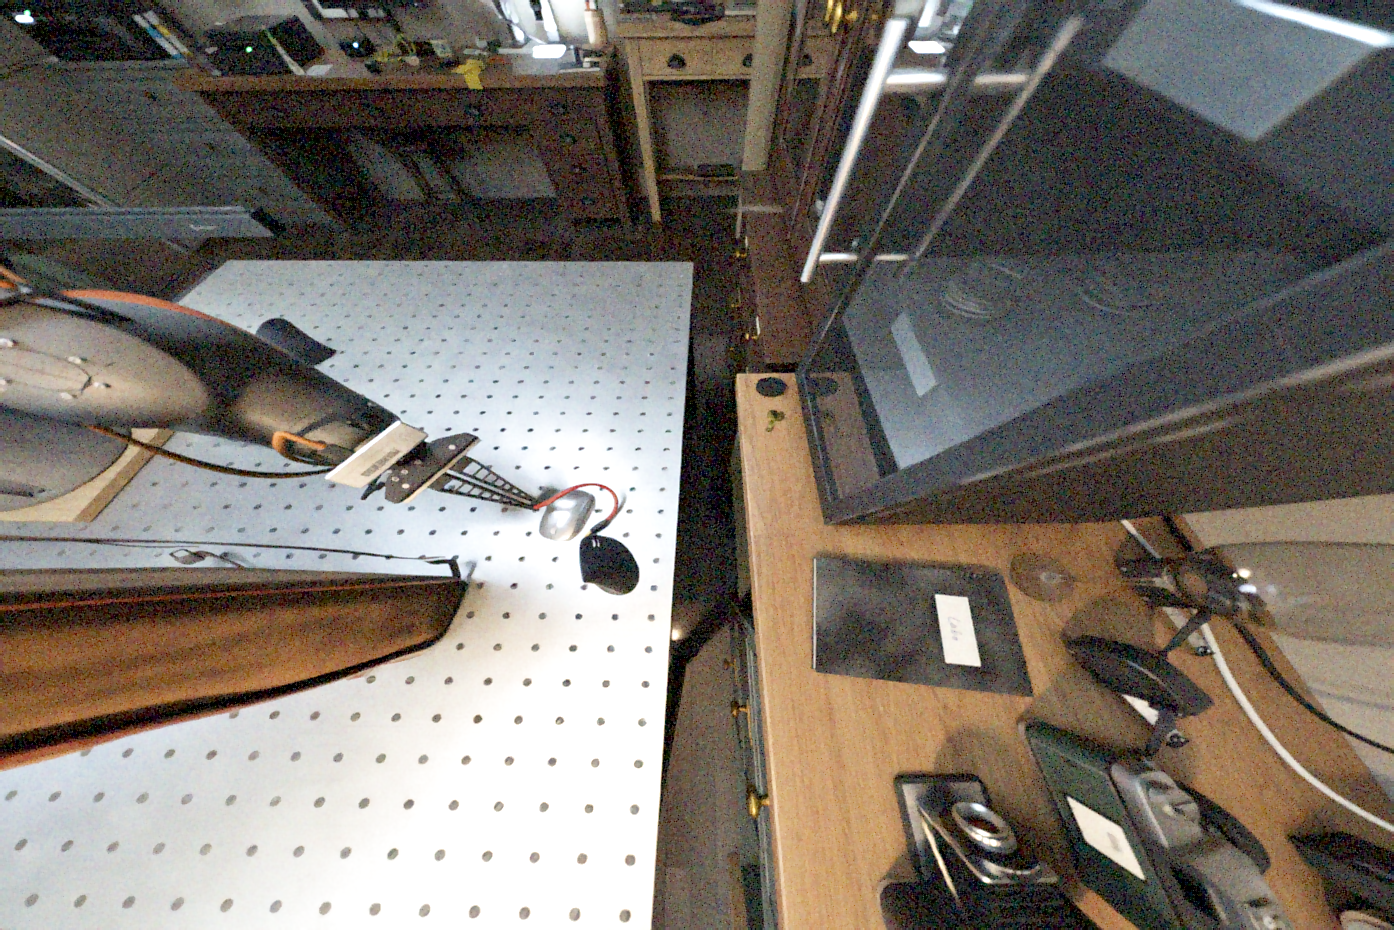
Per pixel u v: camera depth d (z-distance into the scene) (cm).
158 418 21.1
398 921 28.6
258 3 154.2
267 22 142.6
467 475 36.3
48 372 17.9
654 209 213.8
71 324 17.9
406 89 149.0
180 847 30.8
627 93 185.0
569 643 38.5
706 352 163.3
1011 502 21.0
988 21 13.9
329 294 69.1
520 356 60.4
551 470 49.3
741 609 68.6
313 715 35.7
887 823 24.8
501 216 224.8
